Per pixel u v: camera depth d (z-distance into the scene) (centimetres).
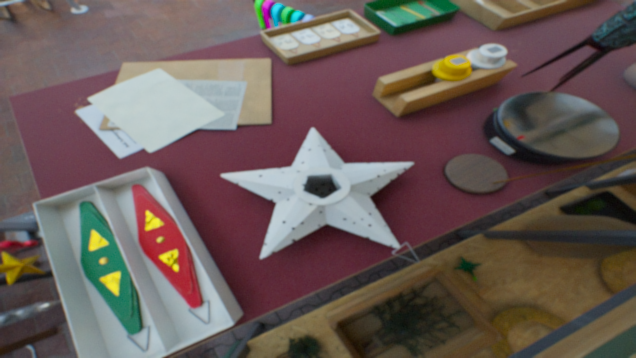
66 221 29.4
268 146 34.6
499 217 109.4
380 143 35.0
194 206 30.7
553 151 29.5
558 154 29.3
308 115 37.1
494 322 74.3
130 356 23.7
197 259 25.2
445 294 79.1
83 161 33.4
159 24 167.0
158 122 35.7
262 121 36.0
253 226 29.7
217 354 87.1
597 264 84.1
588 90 39.6
